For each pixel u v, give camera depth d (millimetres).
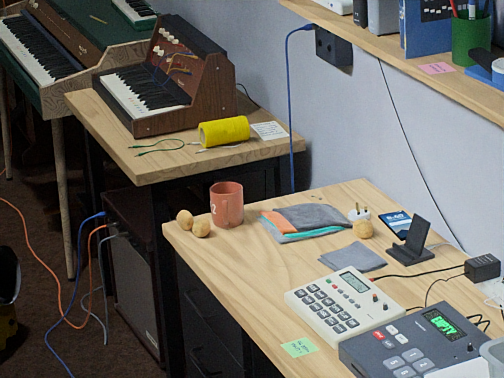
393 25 2583
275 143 3506
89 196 4910
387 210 3052
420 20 2418
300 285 2721
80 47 4357
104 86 3976
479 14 2395
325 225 2938
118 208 3906
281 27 3593
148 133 3597
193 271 2973
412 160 2999
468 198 2776
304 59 3486
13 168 5459
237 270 2805
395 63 2458
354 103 3240
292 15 3497
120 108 3723
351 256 2813
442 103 2795
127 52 4163
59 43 4604
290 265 2812
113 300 4277
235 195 2973
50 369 3873
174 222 3060
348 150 3341
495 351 1996
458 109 2732
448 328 2381
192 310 3057
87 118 3793
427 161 2926
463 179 2780
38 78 4248
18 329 4120
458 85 2279
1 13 5055
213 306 2879
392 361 2307
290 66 3594
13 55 4643
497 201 2657
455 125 2761
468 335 2342
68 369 3858
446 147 2823
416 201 3025
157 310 3742
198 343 3072
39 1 4949
